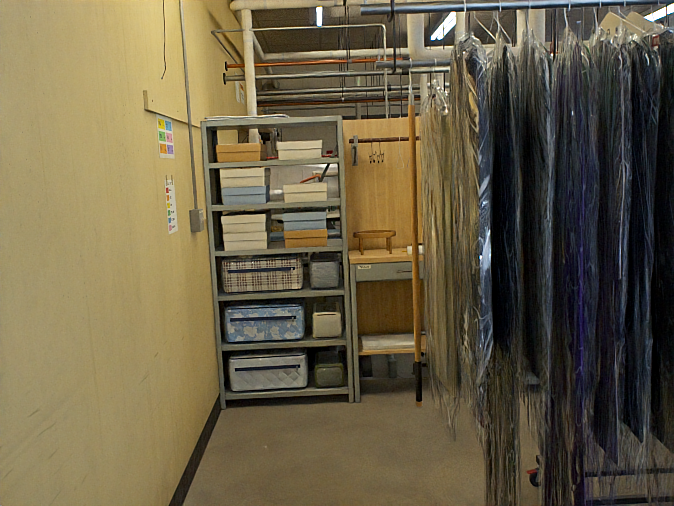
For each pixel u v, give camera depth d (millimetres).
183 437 2883
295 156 3671
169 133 2873
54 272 1590
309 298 4356
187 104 3206
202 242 3546
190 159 3322
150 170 2531
